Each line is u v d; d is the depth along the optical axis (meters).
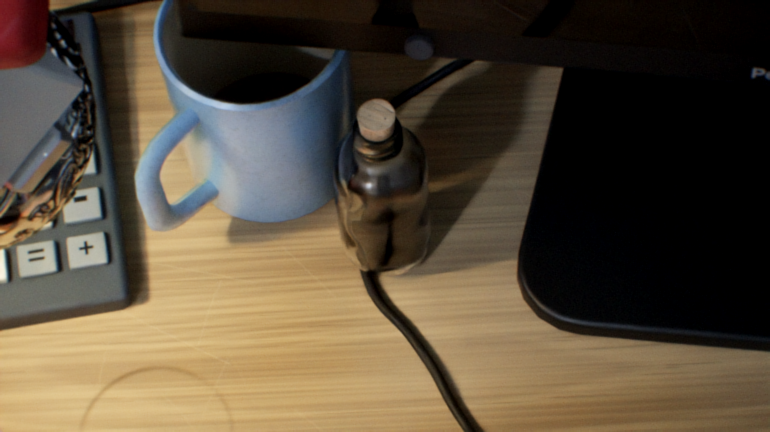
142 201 0.811
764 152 0.868
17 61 0.381
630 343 0.838
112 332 0.850
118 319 0.853
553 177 0.866
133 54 0.921
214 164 0.837
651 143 0.872
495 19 0.762
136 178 0.800
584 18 0.755
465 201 0.875
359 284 0.857
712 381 0.828
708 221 0.852
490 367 0.836
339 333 0.846
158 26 0.809
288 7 0.771
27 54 0.379
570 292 0.838
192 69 0.863
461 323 0.846
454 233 0.868
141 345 0.847
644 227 0.852
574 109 0.882
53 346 0.848
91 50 0.900
